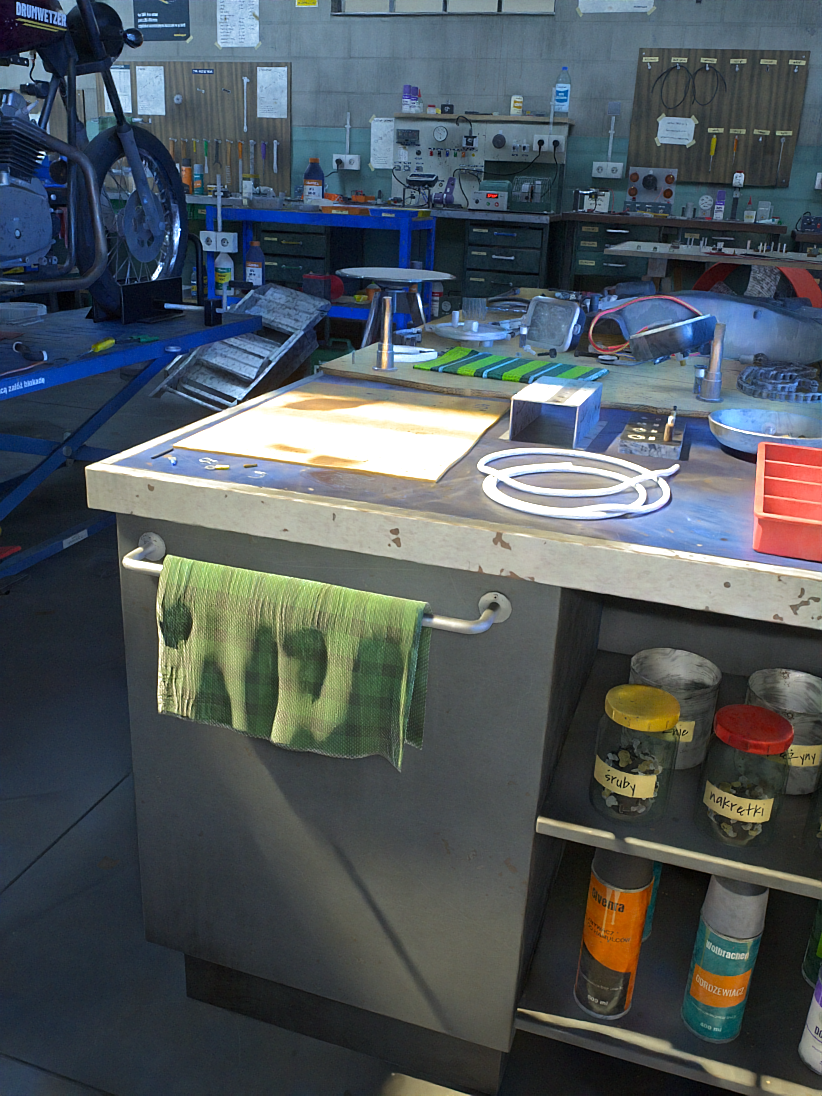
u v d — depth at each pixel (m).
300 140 6.250
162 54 6.355
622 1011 1.055
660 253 3.558
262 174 6.386
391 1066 1.171
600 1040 1.026
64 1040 1.182
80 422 4.030
